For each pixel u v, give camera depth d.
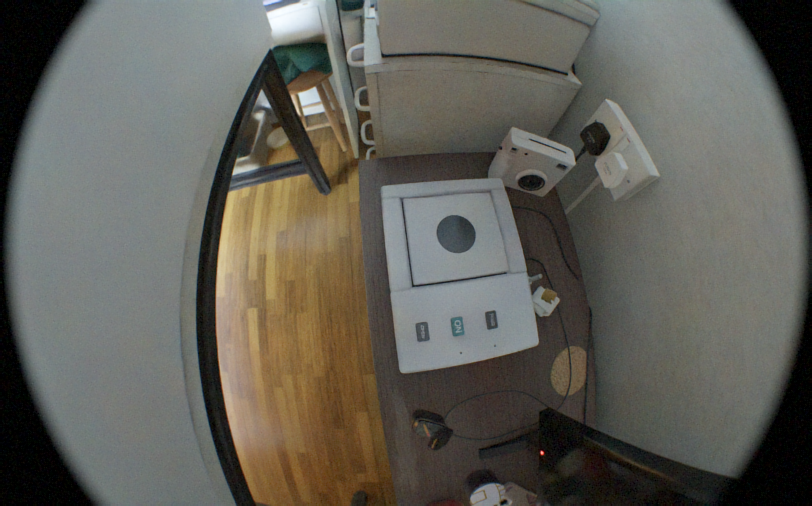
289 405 0.740
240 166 0.948
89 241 0.065
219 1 0.148
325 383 0.778
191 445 0.115
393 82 0.299
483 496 0.228
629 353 0.274
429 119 0.384
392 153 0.466
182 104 0.159
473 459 0.290
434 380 0.335
